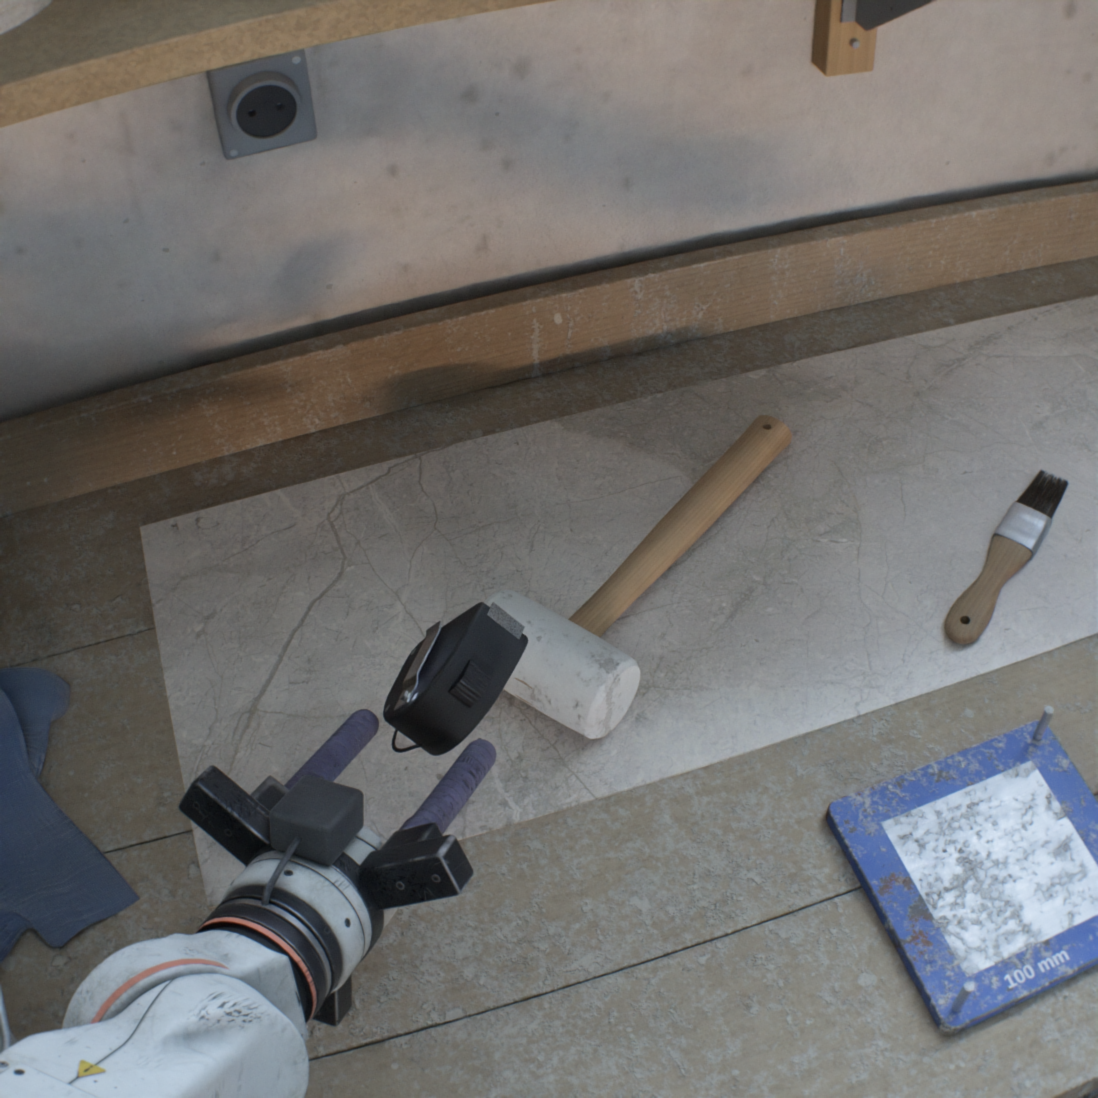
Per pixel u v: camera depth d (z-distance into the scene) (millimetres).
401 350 1047
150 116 873
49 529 1025
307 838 589
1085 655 904
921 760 857
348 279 1031
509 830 839
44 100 574
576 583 965
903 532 984
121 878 822
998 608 933
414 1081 732
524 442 1060
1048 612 928
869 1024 741
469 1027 753
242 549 999
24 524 1030
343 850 602
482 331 1059
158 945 525
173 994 491
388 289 1050
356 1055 743
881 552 972
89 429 1003
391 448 1065
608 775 860
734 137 1040
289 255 997
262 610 960
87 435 1006
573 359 1110
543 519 1006
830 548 976
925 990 740
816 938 780
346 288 1036
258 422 1054
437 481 1036
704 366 1114
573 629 866
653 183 1052
